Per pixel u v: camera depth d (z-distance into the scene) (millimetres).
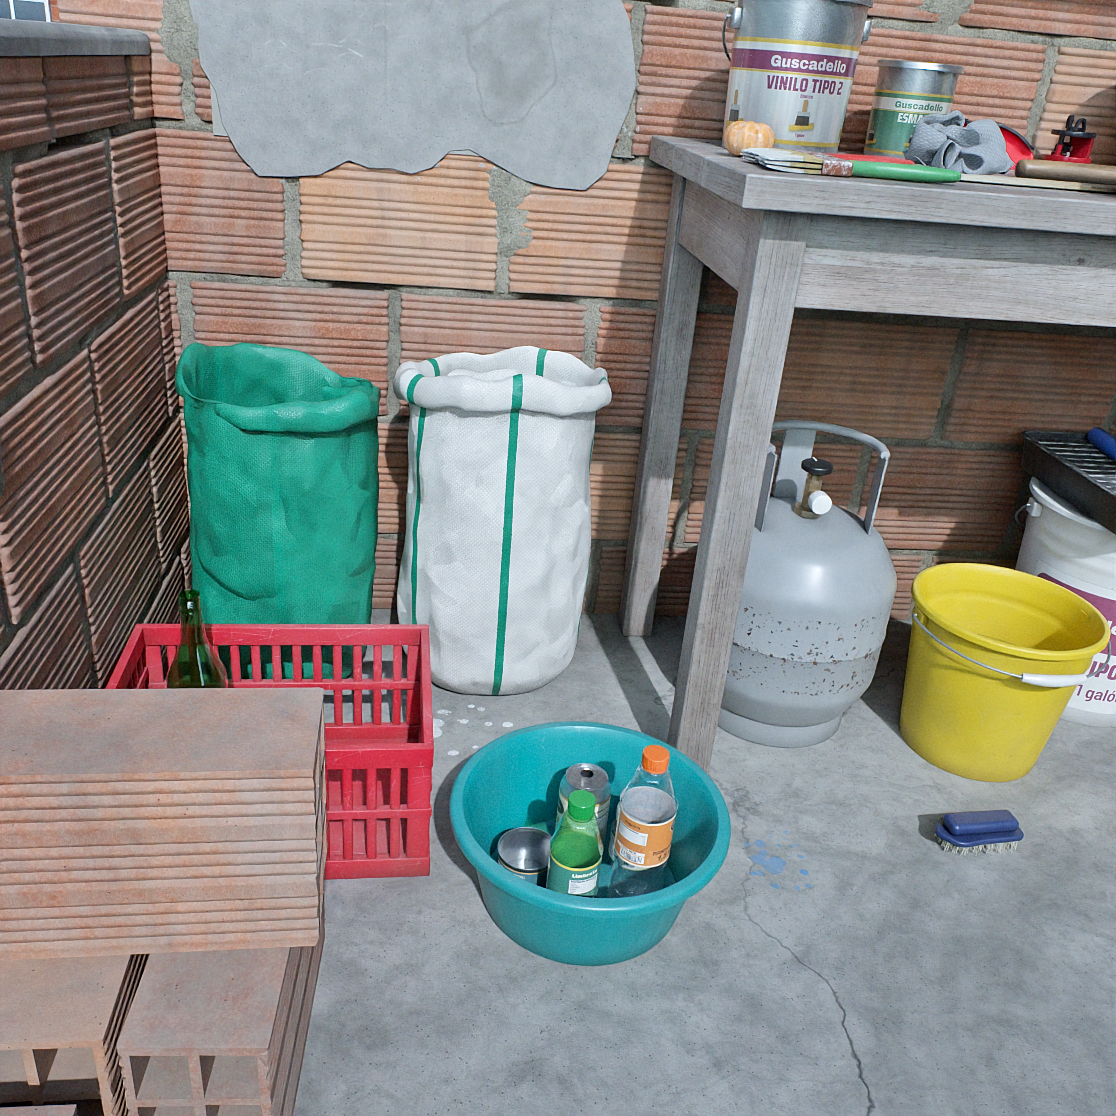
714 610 1333
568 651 1644
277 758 835
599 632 1859
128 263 1358
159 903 871
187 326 1608
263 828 847
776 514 1529
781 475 1602
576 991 1134
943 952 1232
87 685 1245
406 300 1622
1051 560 1655
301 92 1465
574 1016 1104
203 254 1558
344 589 1527
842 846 1389
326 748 1170
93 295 1224
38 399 1070
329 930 1184
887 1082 1064
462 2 1435
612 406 1734
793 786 1499
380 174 1531
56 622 1138
